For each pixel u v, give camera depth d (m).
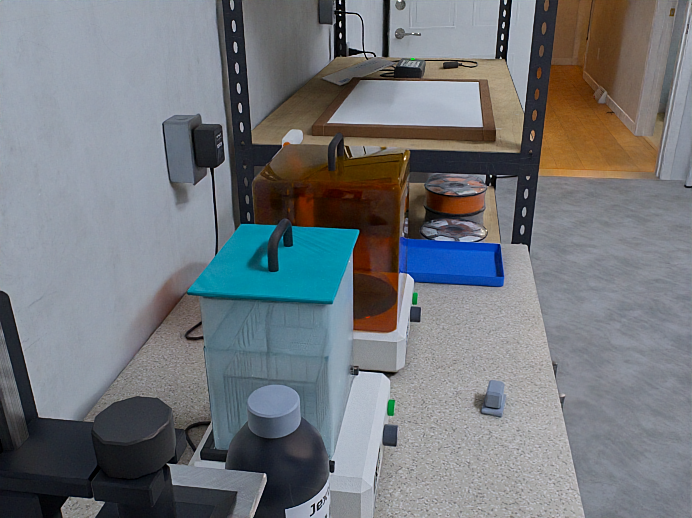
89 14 0.854
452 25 4.063
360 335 0.915
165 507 0.344
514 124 1.513
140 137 1.009
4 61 0.700
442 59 2.392
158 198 1.082
